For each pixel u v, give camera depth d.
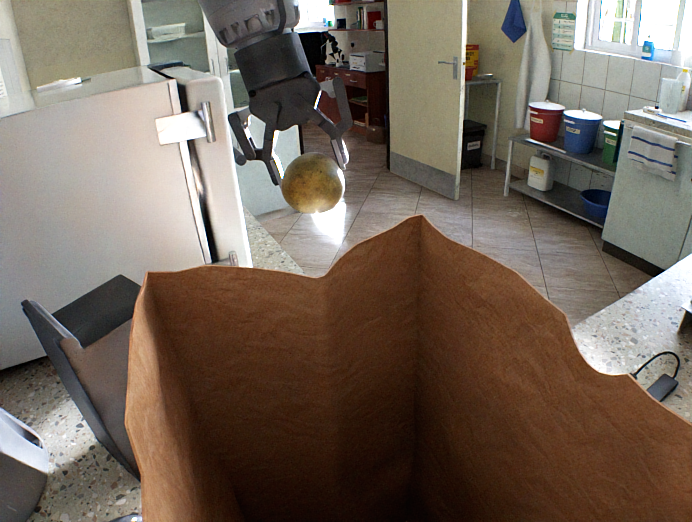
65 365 0.393
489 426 0.245
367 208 3.357
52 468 0.489
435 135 3.354
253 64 0.450
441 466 0.324
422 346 0.302
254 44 0.439
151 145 0.606
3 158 0.507
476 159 4.051
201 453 0.229
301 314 0.234
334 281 0.228
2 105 0.630
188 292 0.224
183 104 0.652
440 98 3.172
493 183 3.723
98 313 0.428
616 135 2.544
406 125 3.609
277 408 0.276
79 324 0.413
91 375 0.395
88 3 2.330
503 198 3.439
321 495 0.326
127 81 0.631
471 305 0.237
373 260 0.249
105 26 2.447
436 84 3.157
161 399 0.174
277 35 0.441
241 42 0.449
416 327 0.302
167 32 2.640
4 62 1.742
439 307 0.269
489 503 0.254
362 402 0.300
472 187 3.655
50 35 2.300
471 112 4.106
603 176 3.066
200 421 0.266
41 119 0.514
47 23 2.259
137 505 0.455
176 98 0.595
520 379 0.208
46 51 2.330
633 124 2.166
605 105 2.864
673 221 2.142
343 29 5.145
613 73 2.722
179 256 0.702
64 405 0.586
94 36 2.441
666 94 2.440
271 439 0.289
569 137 2.873
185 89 0.608
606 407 0.154
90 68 2.517
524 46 3.212
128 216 0.633
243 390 0.262
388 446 0.345
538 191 3.288
